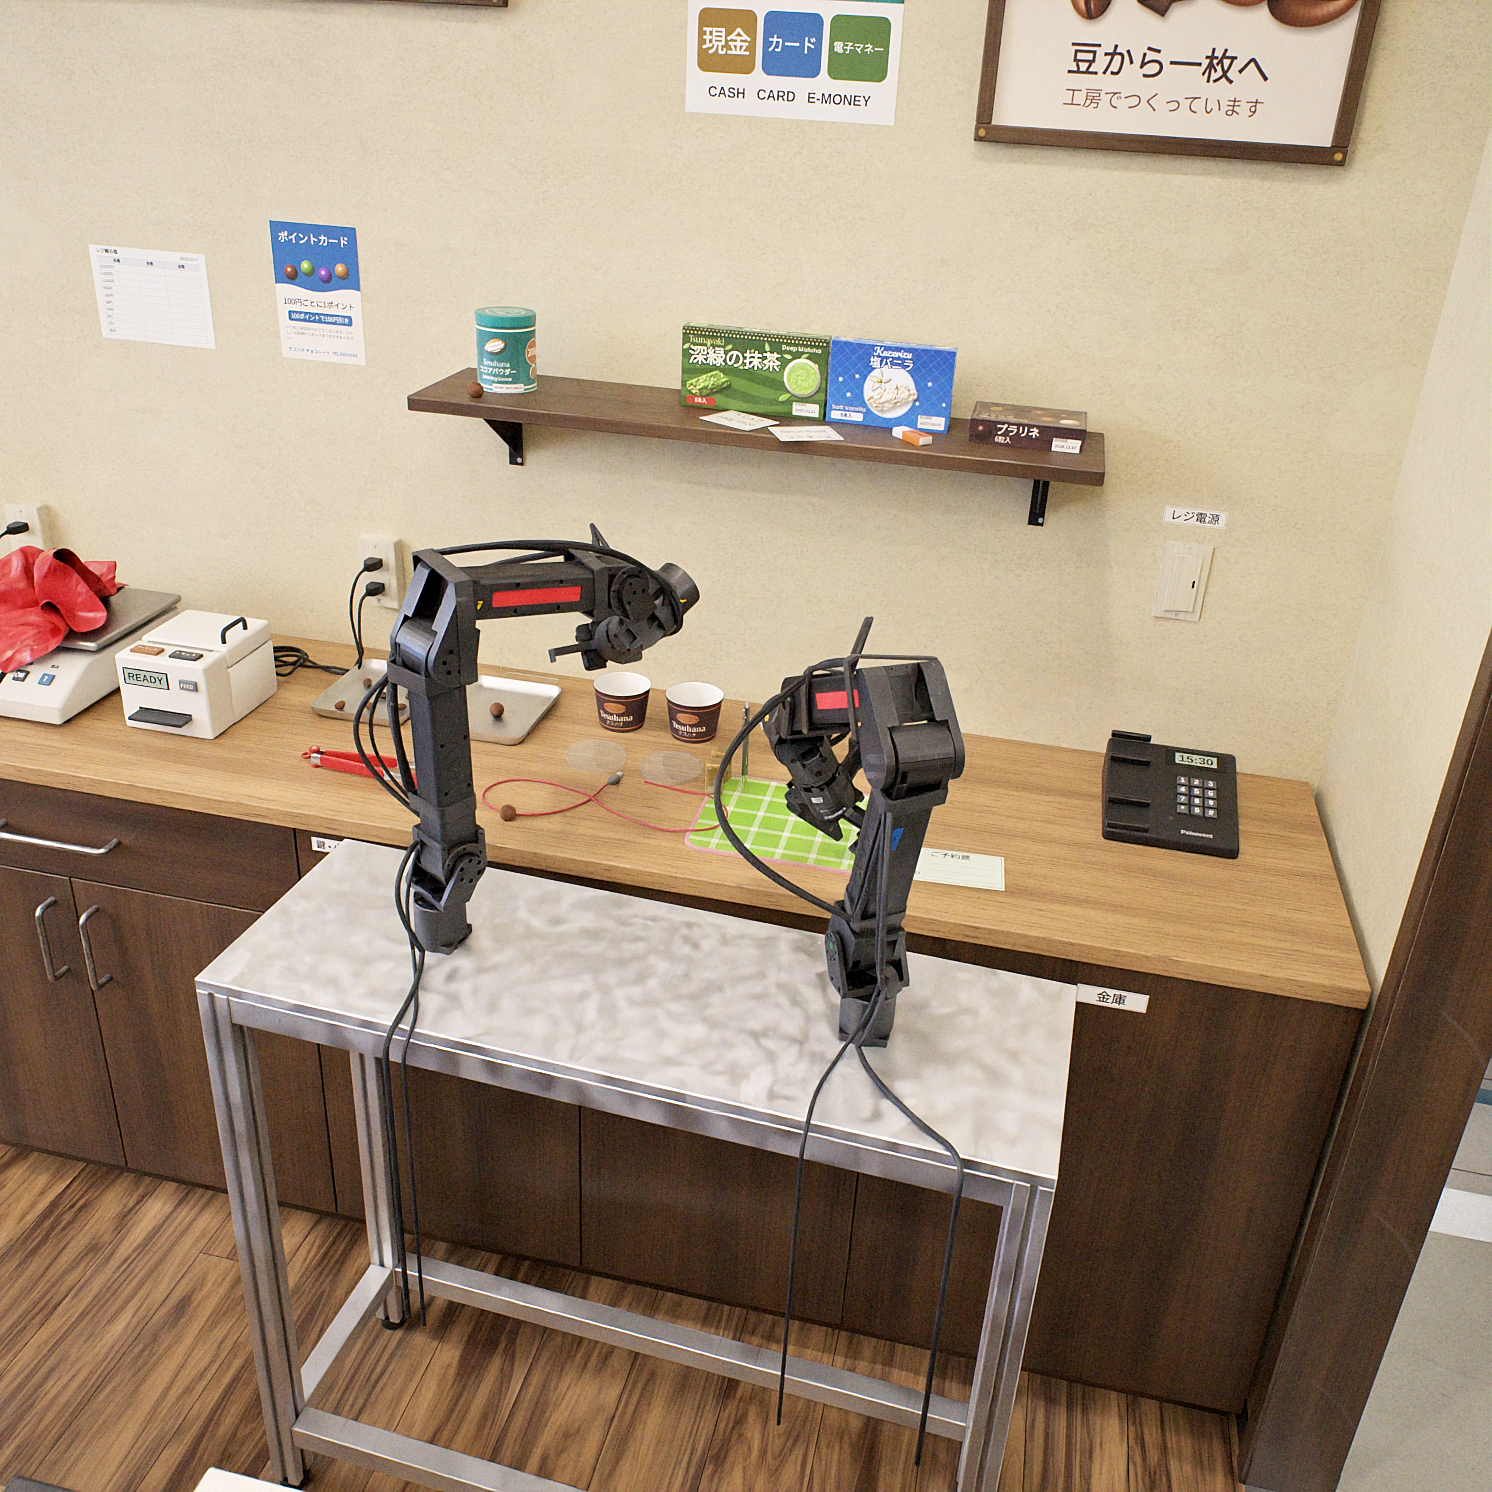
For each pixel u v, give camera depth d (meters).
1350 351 1.890
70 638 2.134
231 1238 2.310
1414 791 1.666
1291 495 1.987
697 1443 2.017
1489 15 1.696
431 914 1.580
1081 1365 2.044
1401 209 1.805
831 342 1.932
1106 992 1.762
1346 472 1.957
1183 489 2.017
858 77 1.880
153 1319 2.159
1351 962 1.722
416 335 2.176
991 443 1.906
